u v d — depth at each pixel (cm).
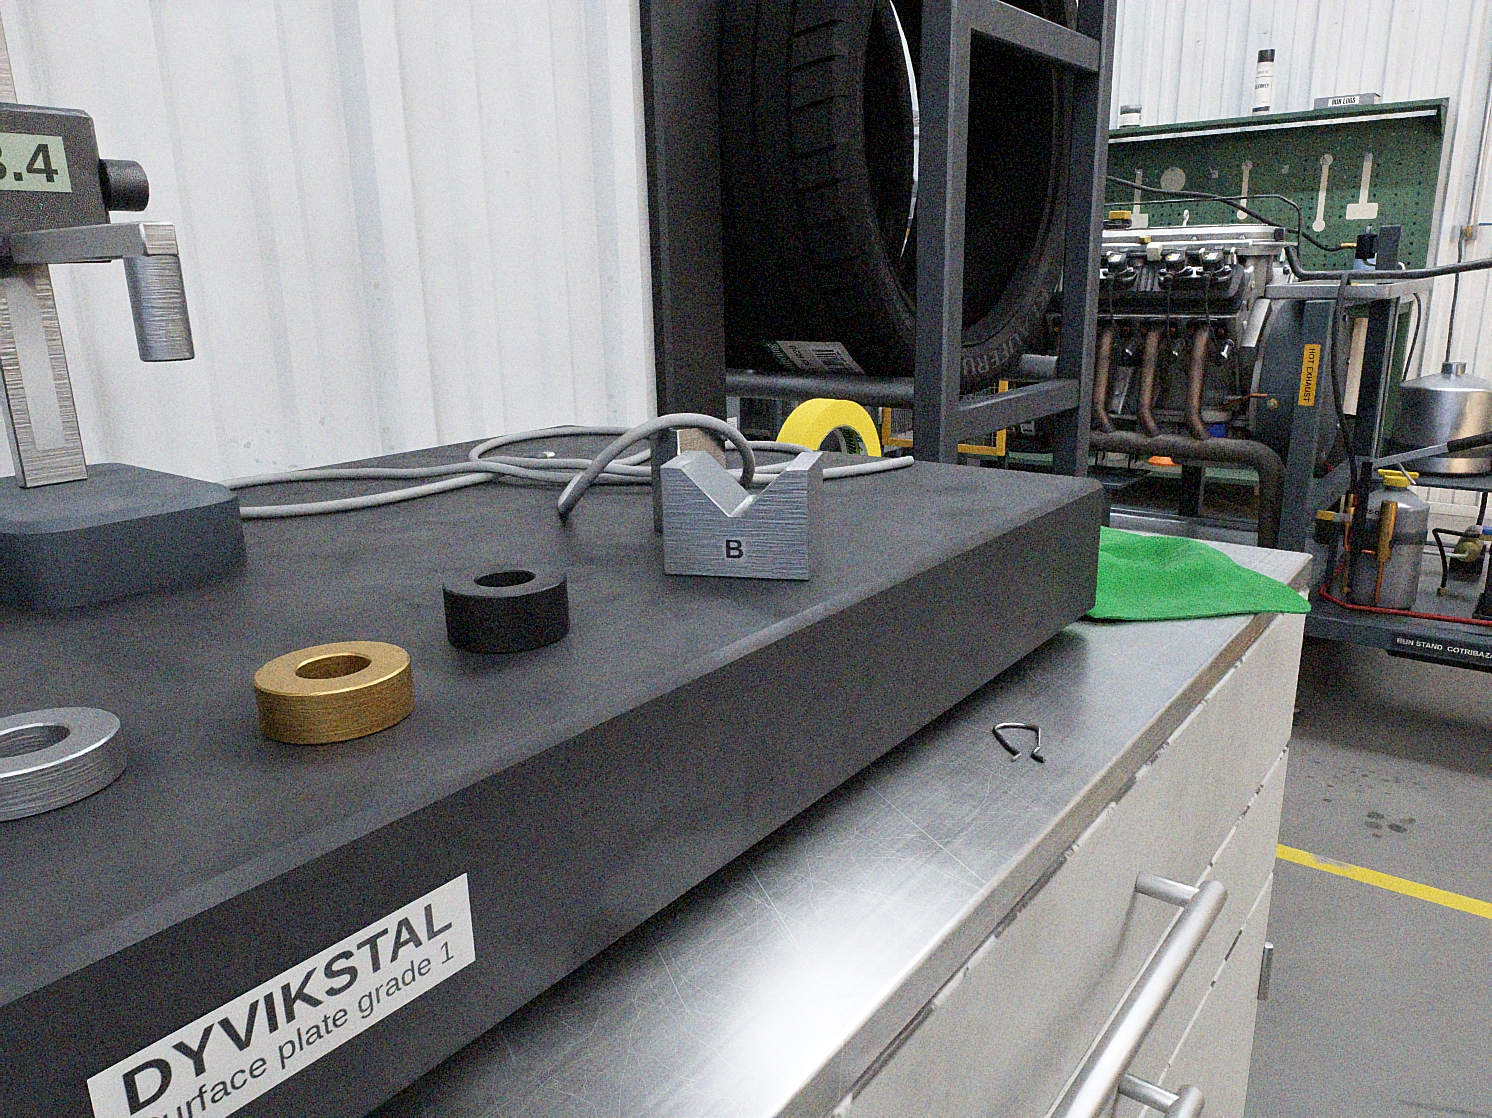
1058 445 151.9
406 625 38.2
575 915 30.9
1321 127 434.1
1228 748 64.0
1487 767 224.0
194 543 44.5
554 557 46.9
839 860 38.8
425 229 89.6
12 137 43.3
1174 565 69.7
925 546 47.3
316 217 81.9
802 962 33.2
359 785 26.3
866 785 44.4
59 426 47.6
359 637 37.1
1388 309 288.1
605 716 30.8
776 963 33.2
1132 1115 58.3
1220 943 70.9
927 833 40.5
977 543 48.9
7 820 24.9
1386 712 251.9
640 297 107.9
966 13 107.7
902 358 124.8
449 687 32.4
